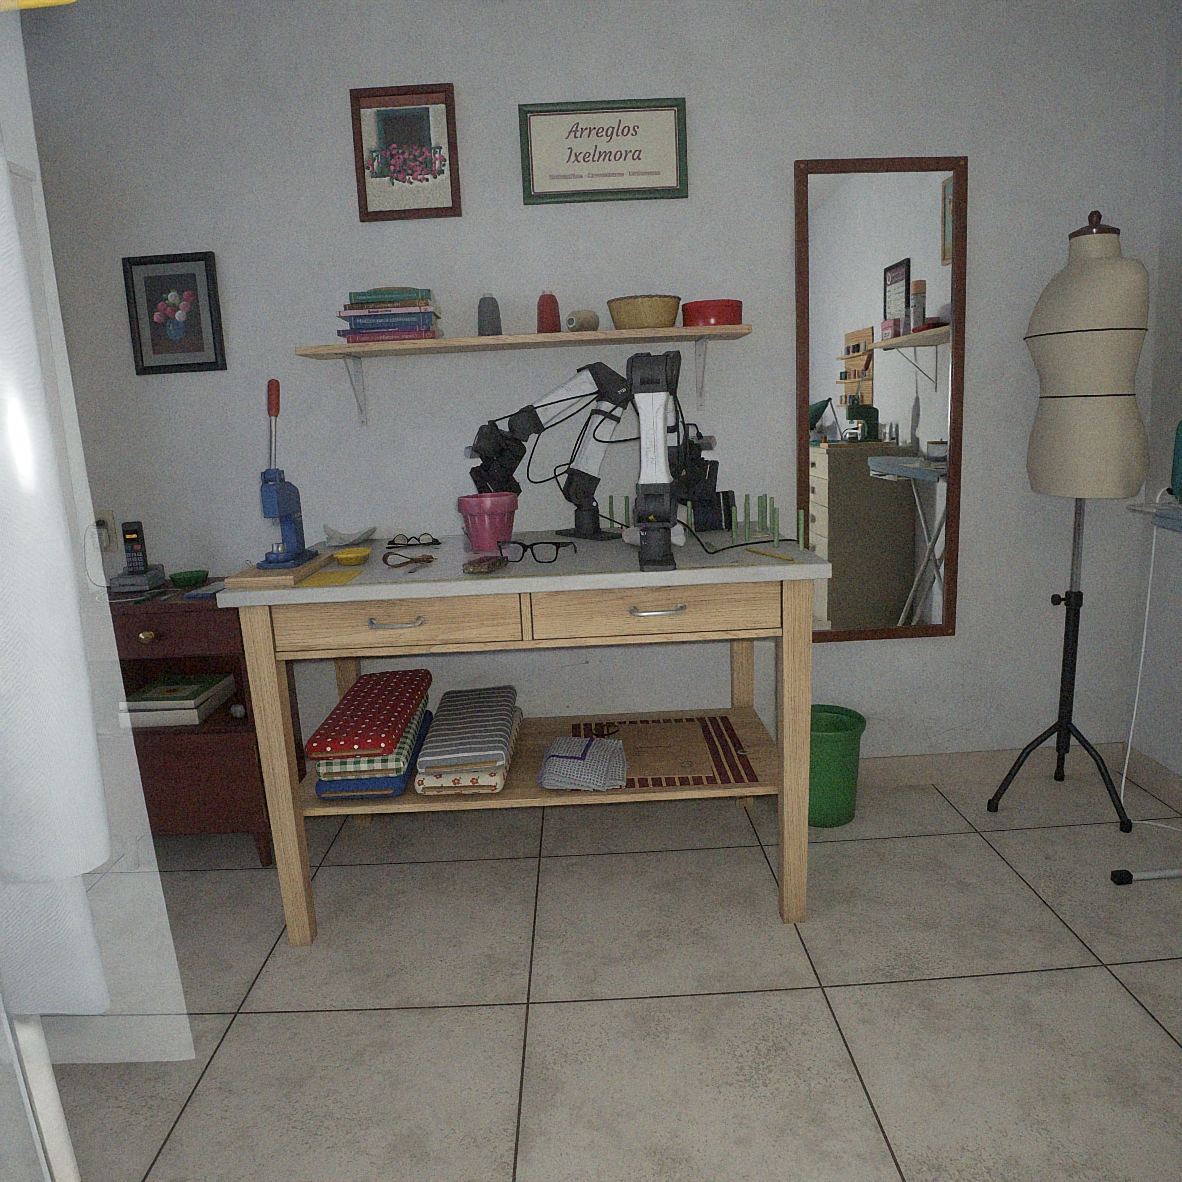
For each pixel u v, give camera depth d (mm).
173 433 2281
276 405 1811
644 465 1718
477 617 1711
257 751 2102
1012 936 1760
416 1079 1453
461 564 1846
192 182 2154
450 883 2090
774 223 2196
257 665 1719
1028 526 2364
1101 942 1717
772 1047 1491
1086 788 2410
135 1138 1334
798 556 1755
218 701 2256
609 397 2104
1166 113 2142
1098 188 2186
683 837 2267
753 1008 1595
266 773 1768
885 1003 1585
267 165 2149
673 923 1882
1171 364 2205
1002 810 2313
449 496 2326
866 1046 1478
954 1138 1271
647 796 1852
